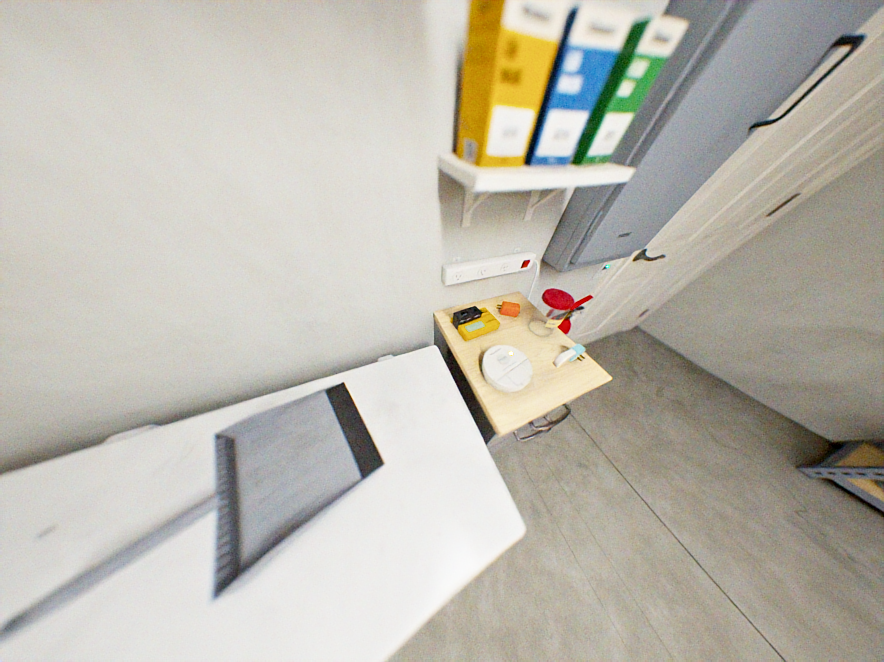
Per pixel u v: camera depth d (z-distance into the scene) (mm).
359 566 336
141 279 356
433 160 386
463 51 318
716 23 362
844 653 952
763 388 1597
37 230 301
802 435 1487
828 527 1186
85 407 475
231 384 565
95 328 384
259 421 444
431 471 421
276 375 604
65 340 385
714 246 1336
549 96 308
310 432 448
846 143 1034
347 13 266
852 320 1321
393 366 579
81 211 298
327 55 276
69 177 280
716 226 1131
